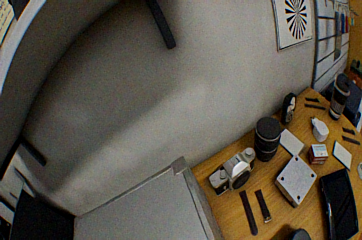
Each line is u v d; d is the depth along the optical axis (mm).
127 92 244
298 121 347
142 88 249
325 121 278
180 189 220
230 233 278
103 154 310
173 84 264
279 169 307
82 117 235
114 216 238
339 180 154
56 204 365
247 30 221
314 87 385
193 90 286
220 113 348
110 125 272
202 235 161
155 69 235
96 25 146
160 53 218
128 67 215
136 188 260
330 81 416
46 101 175
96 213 263
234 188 312
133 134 306
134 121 287
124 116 272
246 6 183
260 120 301
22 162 204
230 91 314
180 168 243
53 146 238
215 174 319
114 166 346
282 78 333
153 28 186
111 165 340
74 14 73
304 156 279
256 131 298
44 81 147
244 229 268
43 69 108
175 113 308
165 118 308
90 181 351
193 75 264
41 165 247
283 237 205
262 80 319
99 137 279
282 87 357
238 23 208
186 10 178
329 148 232
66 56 152
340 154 192
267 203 276
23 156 199
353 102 192
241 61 269
